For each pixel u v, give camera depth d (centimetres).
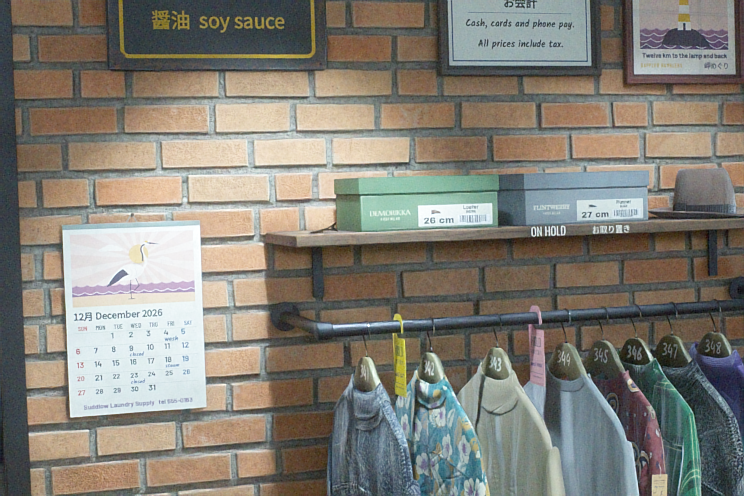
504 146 310.0
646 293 322.8
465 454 248.9
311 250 296.6
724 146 327.9
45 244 279.1
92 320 281.4
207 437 291.1
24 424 278.5
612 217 290.8
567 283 316.2
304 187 295.6
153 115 284.8
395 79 302.2
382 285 302.2
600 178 289.1
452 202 278.8
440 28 301.5
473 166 308.8
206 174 289.8
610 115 319.1
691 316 328.0
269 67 291.4
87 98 281.1
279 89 293.0
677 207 304.6
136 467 286.5
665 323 324.5
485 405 275.5
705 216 296.9
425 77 303.3
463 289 308.1
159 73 284.7
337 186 288.3
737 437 261.4
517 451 260.6
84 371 281.1
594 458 262.9
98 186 282.0
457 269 307.5
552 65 311.3
